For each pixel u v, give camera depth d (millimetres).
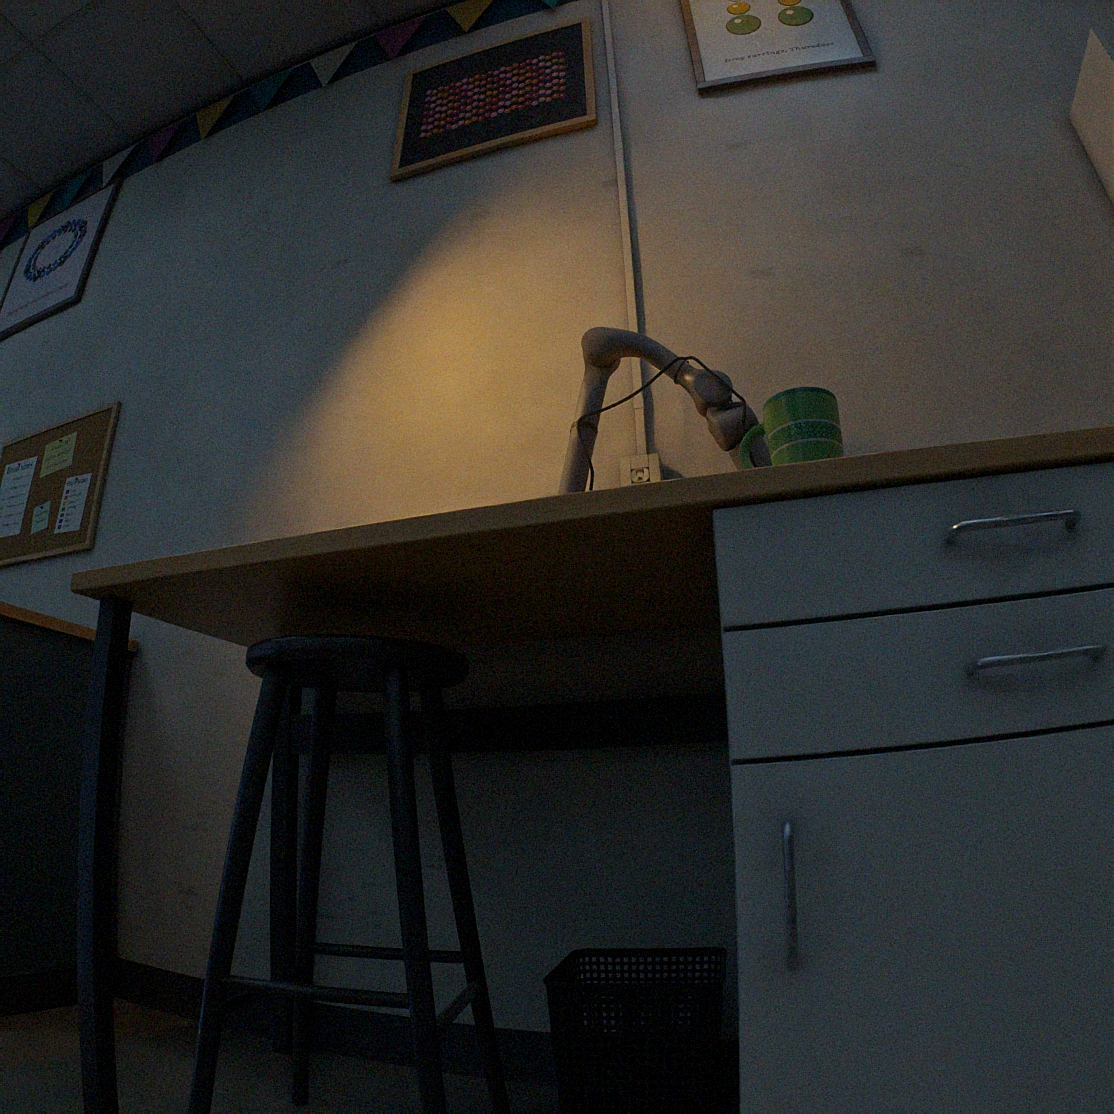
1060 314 1299
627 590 1105
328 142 2141
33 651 1476
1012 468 702
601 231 1688
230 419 1889
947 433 1311
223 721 1621
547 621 1281
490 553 930
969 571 691
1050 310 1308
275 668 991
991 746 639
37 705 1466
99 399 2129
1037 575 667
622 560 968
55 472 2086
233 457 1843
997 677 654
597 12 1962
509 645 1460
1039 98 1443
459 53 2089
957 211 1429
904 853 637
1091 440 673
